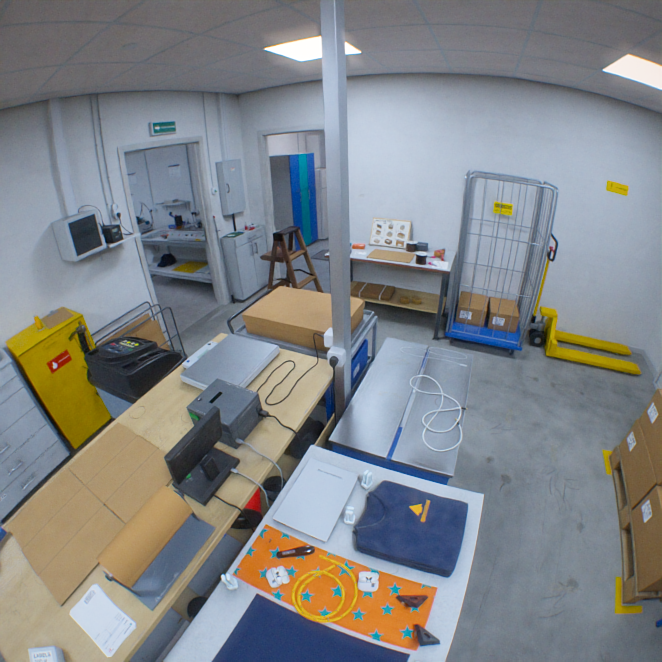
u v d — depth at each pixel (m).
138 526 0.685
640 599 0.910
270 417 1.345
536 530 1.566
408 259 3.215
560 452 2.037
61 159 1.836
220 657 0.608
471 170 2.970
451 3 1.042
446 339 3.408
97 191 2.284
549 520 1.603
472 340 3.135
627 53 0.941
